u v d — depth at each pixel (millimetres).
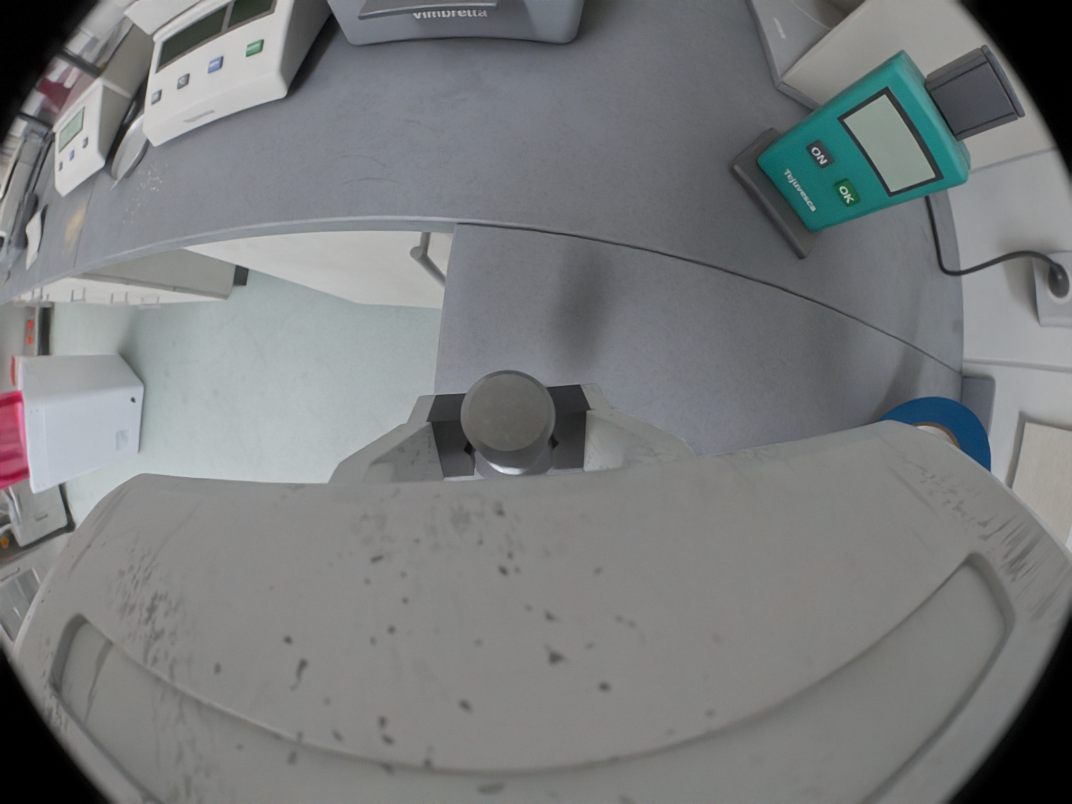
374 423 1092
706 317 200
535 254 191
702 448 210
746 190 190
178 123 135
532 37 158
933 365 219
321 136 171
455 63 169
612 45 171
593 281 194
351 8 112
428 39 164
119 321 951
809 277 200
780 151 151
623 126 182
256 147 167
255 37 108
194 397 1037
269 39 113
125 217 158
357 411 1085
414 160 179
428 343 1072
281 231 192
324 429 1086
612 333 198
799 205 173
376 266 468
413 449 75
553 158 183
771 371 206
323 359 1058
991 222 134
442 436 81
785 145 144
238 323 1019
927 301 210
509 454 68
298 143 170
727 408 208
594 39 170
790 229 185
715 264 196
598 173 186
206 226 172
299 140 170
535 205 187
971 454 104
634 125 182
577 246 191
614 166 186
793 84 162
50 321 845
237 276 940
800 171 150
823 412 213
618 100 179
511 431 69
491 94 175
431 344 1073
